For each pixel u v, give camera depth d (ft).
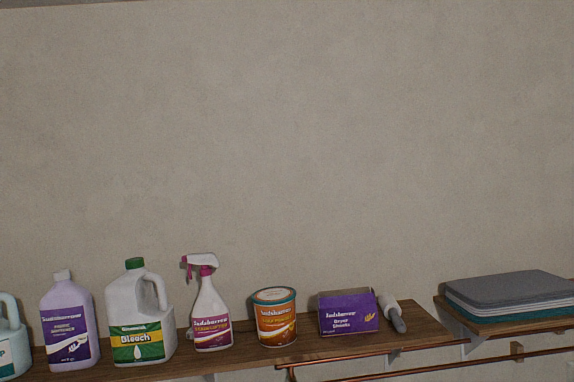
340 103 3.831
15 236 3.680
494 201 4.075
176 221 3.801
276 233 3.901
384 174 3.941
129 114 3.664
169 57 3.646
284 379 4.061
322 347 3.208
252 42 3.699
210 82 3.701
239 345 3.388
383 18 3.787
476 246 4.107
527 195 4.102
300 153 3.844
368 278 4.035
